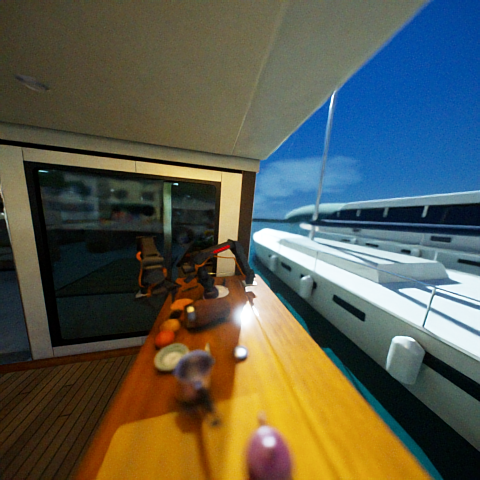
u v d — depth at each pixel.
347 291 2.490
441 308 2.061
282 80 0.540
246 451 0.297
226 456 0.314
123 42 0.436
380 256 3.677
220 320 0.724
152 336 0.610
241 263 1.029
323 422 0.412
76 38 0.432
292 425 0.367
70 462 0.708
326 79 0.527
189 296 0.924
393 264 3.059
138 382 0.442
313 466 0.307
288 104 0.650
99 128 0.900
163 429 0.349
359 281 2.874
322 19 0.371
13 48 0.468
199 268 0.841
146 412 0.377
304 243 5.227
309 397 0.468
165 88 0.588
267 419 0.375
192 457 0.311
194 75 0.527
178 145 1.069
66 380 1.045
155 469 0.294
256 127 0.826
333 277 3.013
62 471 0.683
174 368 0.488
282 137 0.913
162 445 0.325
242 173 1.280
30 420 0.840
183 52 0.454
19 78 0.569
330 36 0.405
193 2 0.346
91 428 0.822
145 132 0.919
